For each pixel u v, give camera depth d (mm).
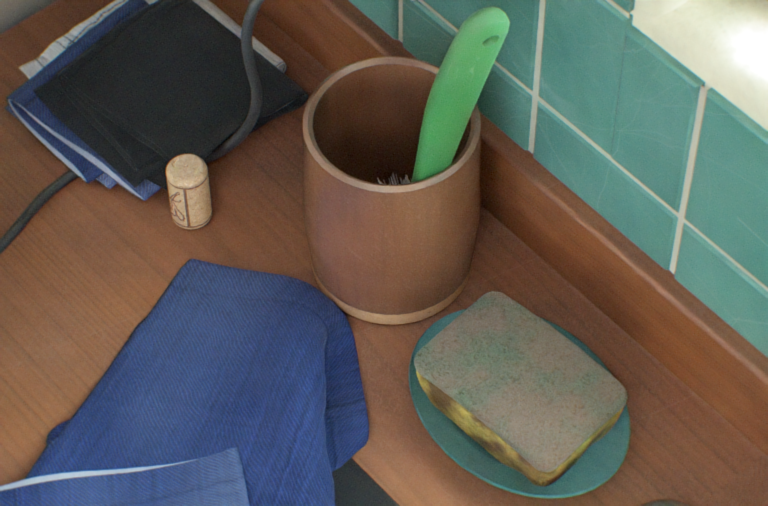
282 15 1297
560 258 1189
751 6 1022
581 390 1109
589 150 1124
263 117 1247
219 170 1248
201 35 1267
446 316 1166
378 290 1150
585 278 1179
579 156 1135
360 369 1167
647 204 1108
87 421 1139
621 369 1165
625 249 1138
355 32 1233
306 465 1101
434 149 1075
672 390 1157
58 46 1291
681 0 1019
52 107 1253
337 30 1250
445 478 1126
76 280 1203
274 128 1266
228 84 1249
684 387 1158
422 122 1065
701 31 1013
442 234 1123
